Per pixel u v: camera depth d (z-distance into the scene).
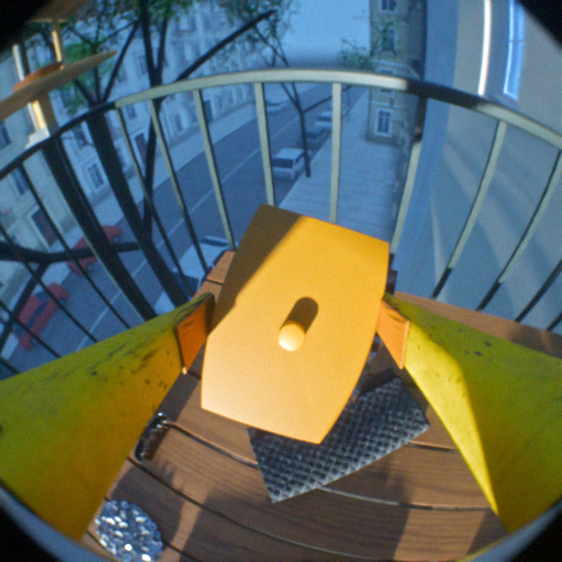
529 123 0.202
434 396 0.055
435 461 0.235
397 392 0.293
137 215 0.744
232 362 0.103
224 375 0.103
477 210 0.351
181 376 0.340
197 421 0.297
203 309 0.102
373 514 0.205
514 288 1.281
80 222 0.553
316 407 0.101
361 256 0.101
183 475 0.249
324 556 0.175
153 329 0.072
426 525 0.180
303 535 0.197
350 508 0.215
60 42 0.262
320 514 0.214
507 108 0.213
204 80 0.343
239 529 0.204
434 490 0.210
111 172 0.601
